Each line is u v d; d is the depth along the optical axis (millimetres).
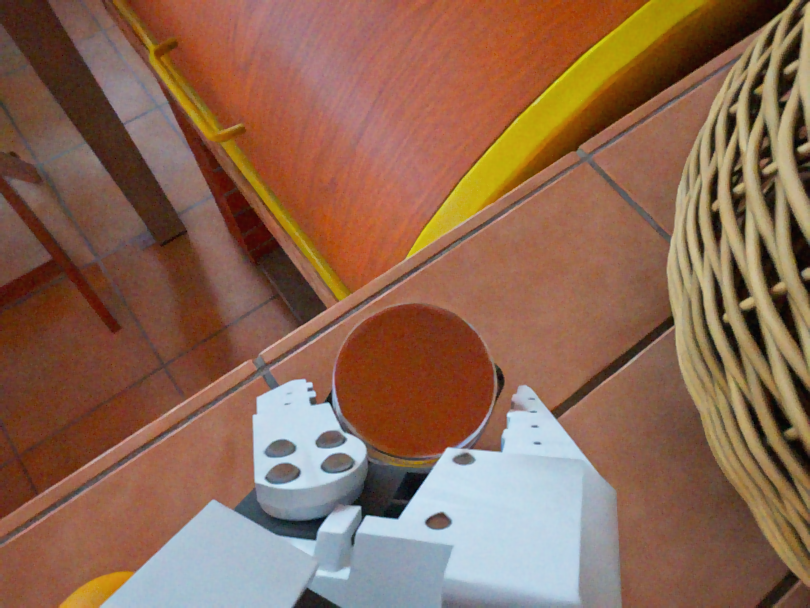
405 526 99
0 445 1242
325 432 123
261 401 176
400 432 154
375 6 461
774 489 181
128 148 1149
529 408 161
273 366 276
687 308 210
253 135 596
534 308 290
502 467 115
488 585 85
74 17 1711
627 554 248
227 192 1145
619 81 390
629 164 325
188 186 1504
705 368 201
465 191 421
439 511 103
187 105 610
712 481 260
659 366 280
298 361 275
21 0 840
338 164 506
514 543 93
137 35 773
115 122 1086
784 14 219
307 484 107
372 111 470
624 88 405
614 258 302
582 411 271
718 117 211
